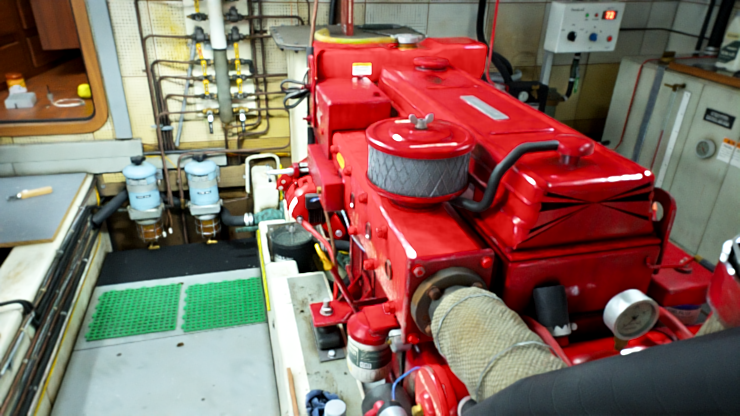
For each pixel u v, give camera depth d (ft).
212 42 7.286
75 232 6.615
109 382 5.809
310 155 4.038
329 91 3.965
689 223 7.256
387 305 2.617
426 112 3.500
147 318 6.736
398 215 2.693
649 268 2.608
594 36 7.501
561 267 2.490
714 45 8.089
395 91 4.071
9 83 8.492
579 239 2.506
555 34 7.492
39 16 9.443
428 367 2.301
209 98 7.558
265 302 7.221
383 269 2.762
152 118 7.810
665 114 7.480
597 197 2.414
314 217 4.931
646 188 2.465
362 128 3.876
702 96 6.894
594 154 2.695
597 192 2.401
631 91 8.056
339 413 3.026
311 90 4.228
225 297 7.163
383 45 4.751
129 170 7.447
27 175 7.575
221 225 8.848
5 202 6.823
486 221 2.687
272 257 7.033
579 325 2.656
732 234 6.662
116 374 5.914
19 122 7.438
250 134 8.159
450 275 2.306
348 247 6.715
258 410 5.513
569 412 1.029
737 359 0.670
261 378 5.907
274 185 7.802
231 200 8.694
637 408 0.855
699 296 2.814
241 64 7.536
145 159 7.560
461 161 2.567
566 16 7.322
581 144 2.473
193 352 6.243
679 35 9.248
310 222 4.970
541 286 2.513
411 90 3.775
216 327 6.634
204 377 5.900
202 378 5.886
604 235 2.533
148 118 7.796
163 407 5.522
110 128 7.727
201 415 5.441
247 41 7.618
